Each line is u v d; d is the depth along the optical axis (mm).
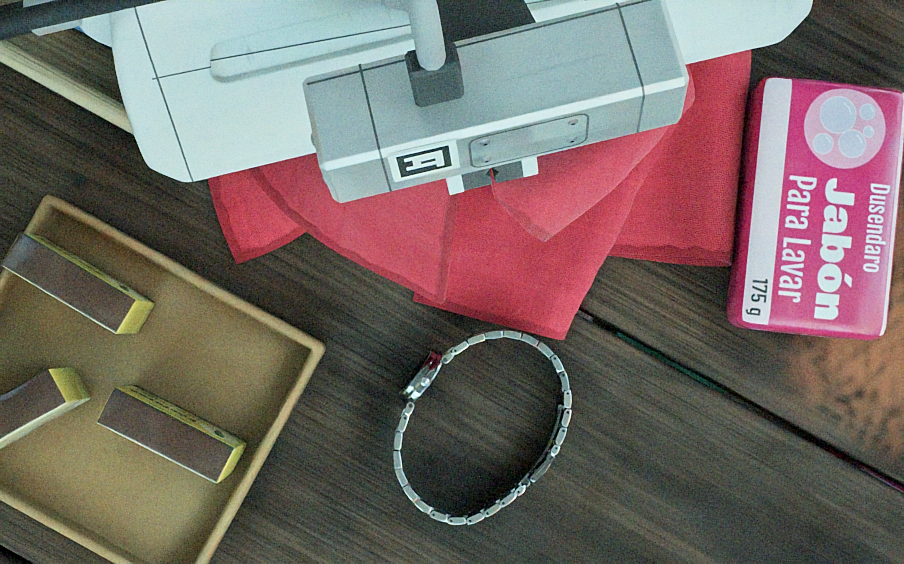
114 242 563
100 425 560
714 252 547
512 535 563
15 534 563
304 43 376
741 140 554
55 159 568
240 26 363
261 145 402
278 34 372
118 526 559
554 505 563
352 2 364
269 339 562
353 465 564
